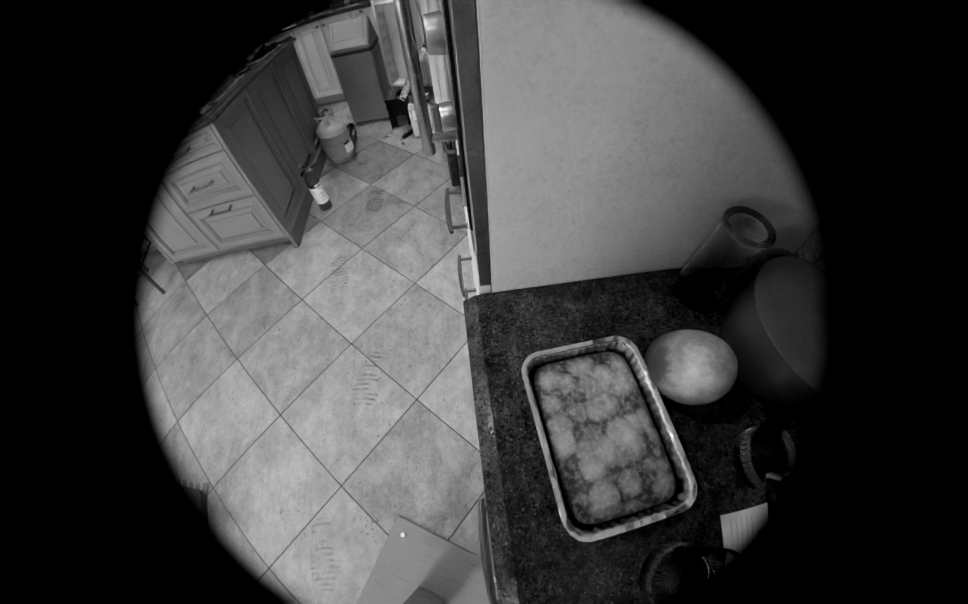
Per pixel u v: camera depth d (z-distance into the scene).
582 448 0.338
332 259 1.789
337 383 1.383
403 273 1.701
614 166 0.318
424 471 1.175
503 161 0.300
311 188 1.867
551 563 0.305
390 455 1.211
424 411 1.299
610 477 0.322
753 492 0.319
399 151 2.363
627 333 0.443
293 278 1.730
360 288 1.663
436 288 1.635
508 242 0.400
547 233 0.395
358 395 1.349
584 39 0.210
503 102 0.250
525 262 0.439
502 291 0.495
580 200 0.354
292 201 1.842
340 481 1.163
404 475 1.170
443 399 1.322
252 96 1.418
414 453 1.212
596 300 0.476
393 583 0.963
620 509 0.304
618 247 0.436
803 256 0.483
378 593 0.945
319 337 1.515
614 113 0.267
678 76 0.237
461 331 1.491
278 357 1.466
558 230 0.392
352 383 1.380
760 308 0.337
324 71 2.685
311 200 2.078
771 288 0.343
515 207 0.352
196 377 1.425
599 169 0.320
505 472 0.357
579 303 0.474
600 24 0.200
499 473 0.358
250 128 1.425
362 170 2.257
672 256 0.470
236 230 1.662
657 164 0.320
